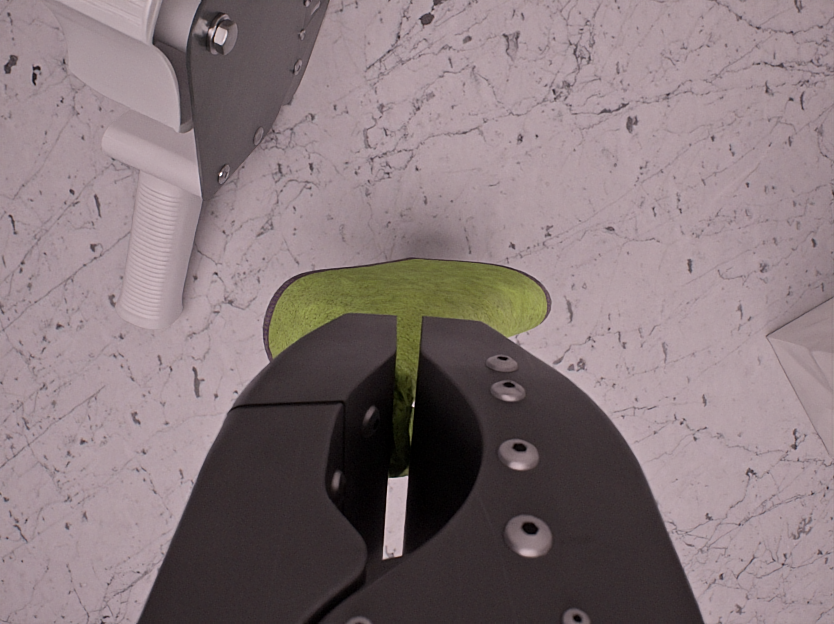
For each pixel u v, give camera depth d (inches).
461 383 4.29
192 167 10.49
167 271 12.22
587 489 3.36
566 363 14.49
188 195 11.35
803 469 15.04
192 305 14.03
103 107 13.42
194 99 8.47
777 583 15.41
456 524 3.08
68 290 13.89
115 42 7.61
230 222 13.83
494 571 2.86
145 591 14.86
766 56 13.75
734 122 13.92
